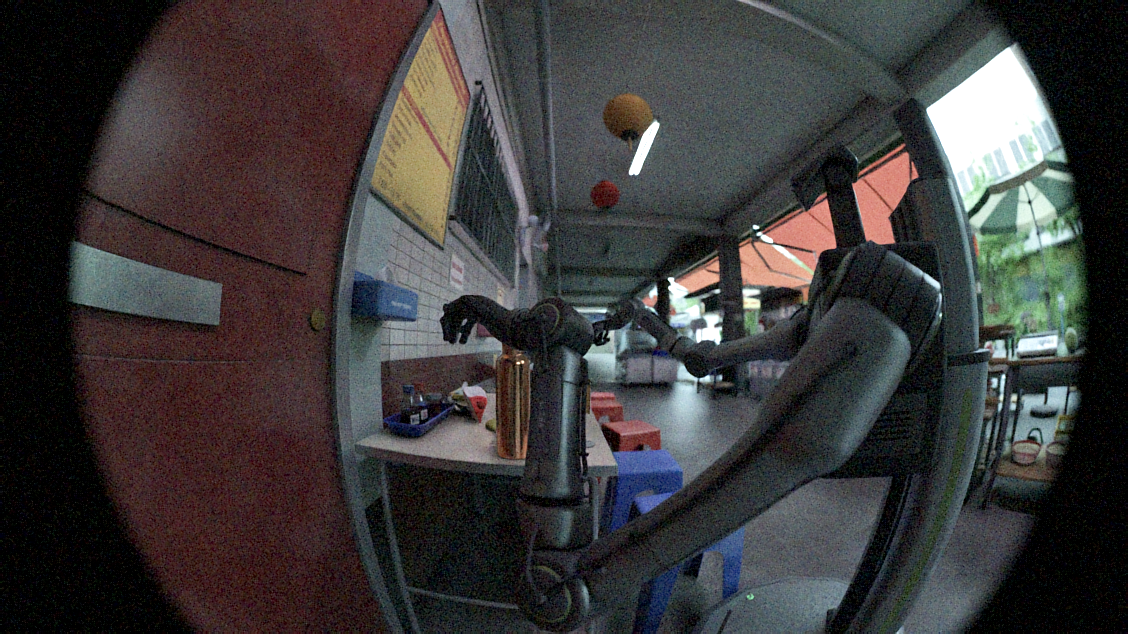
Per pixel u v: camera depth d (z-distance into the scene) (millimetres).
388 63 588
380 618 431
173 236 151
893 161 2117
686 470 2070
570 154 3825
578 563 239
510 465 587
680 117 2948
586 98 2752
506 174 2464
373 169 634
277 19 191
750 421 3245
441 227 1247
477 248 1856
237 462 235
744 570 860
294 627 171
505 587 862
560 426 346
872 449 238
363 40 446
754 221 4883
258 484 264
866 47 1263
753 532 1127
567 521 281
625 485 1103
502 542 1187
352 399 641
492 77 1766
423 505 950
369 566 477
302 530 326
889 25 898
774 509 1293
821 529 965
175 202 143
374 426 728
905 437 211
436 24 819
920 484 214
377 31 481
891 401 234
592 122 3152
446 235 1298
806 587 463
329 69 382
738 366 5387
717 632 410
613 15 1716
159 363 127
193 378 185
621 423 1919
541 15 1445
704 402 4646
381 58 550
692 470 2057
